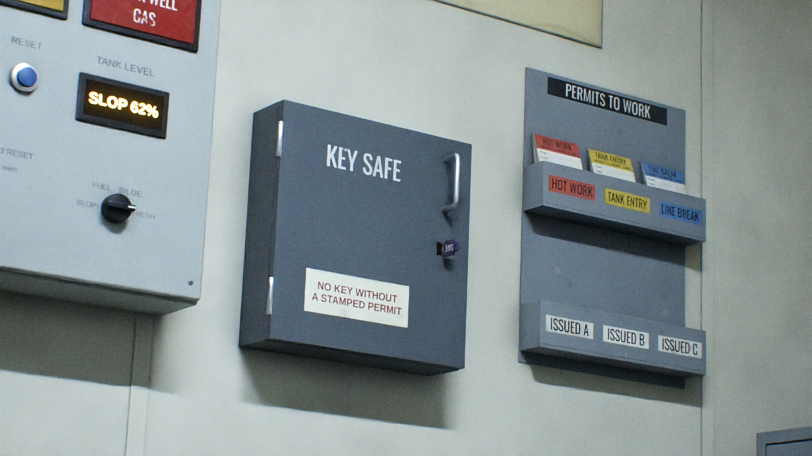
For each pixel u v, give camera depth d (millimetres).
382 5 3245
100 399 2797
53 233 2650
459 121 3295
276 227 2914
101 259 2686
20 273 2629
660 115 3577
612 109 3508
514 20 3410
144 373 2844
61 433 2750
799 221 3753
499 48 3381
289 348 2945
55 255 2646
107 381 2809
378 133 3062
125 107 2749
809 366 3691
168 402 2861
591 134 3466
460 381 3190
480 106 3329
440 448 3139
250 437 2933
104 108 2729
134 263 2716
